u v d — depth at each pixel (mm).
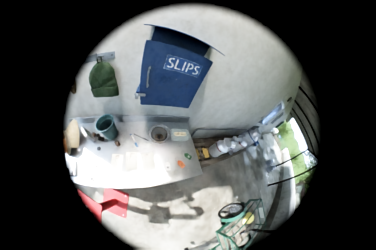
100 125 350
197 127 1081
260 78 536
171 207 911
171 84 352
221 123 1179
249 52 312
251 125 1779
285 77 486
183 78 341
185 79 349
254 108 1050
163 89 362
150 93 354
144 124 651
